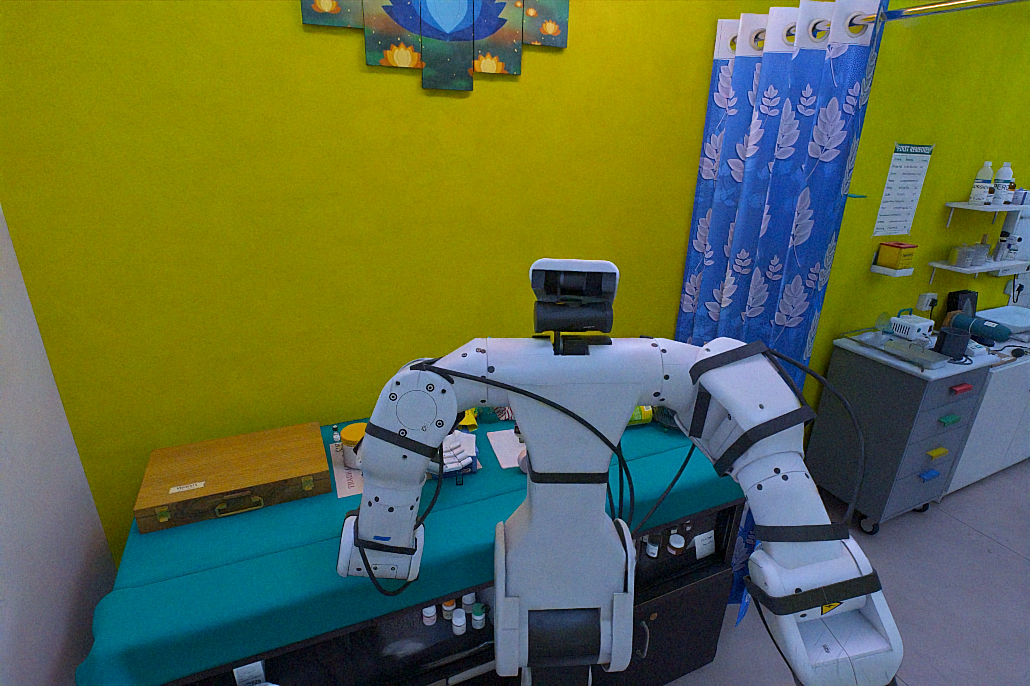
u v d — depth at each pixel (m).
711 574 1.711
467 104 1.546
